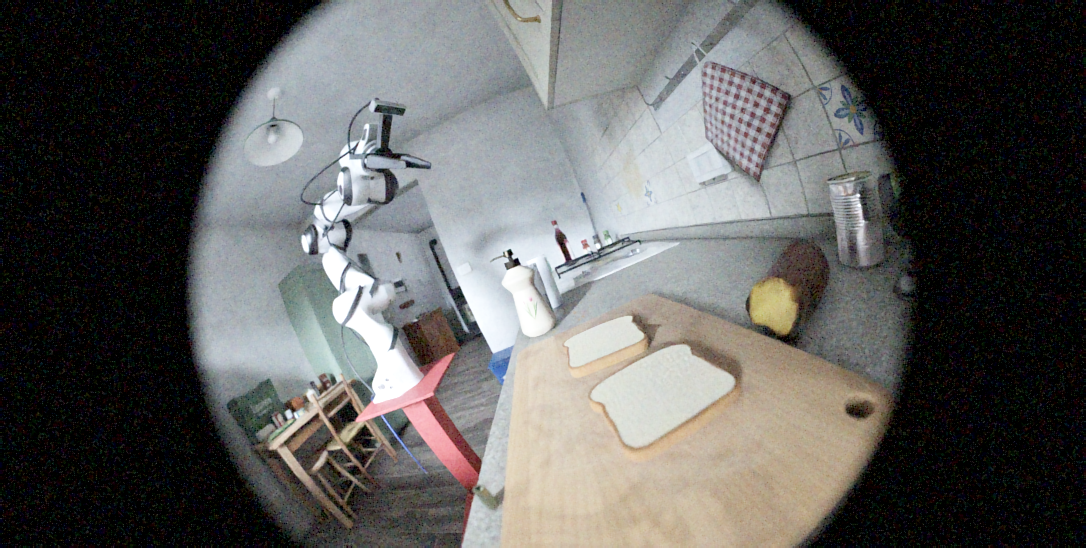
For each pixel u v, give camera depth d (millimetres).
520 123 1892
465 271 2036
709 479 91
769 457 81
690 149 563
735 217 516
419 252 4883
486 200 1987
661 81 517
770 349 150
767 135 277
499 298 2119
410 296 3981
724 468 92
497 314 2139
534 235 2052
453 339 4261
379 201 599
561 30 325
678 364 182
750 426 106
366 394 1825
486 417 1886
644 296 399
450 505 1032
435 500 1085
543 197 2005
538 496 126
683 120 524
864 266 154
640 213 1094
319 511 928
